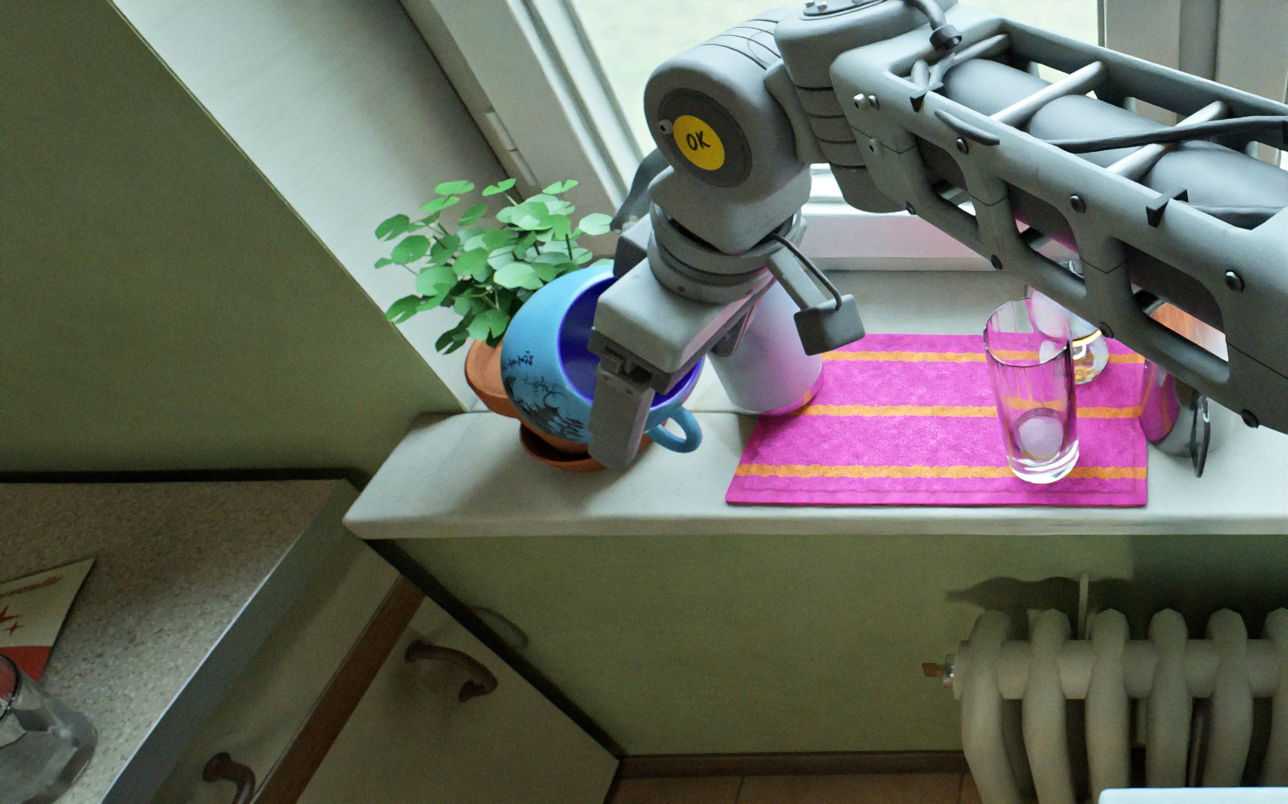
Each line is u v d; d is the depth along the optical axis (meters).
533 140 0.761
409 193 0.712
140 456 0.807
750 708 1.233
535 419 0.521
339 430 0.788
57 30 0.524
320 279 0.663
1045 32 0.326
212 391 0.748
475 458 0.741
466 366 0.675
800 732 1.297
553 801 1.157
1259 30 0.701
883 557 0.956
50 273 0.654
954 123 0.279
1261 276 0.201
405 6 0.702
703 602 1.020
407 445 0.749
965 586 1.002
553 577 0.974
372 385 0.747
